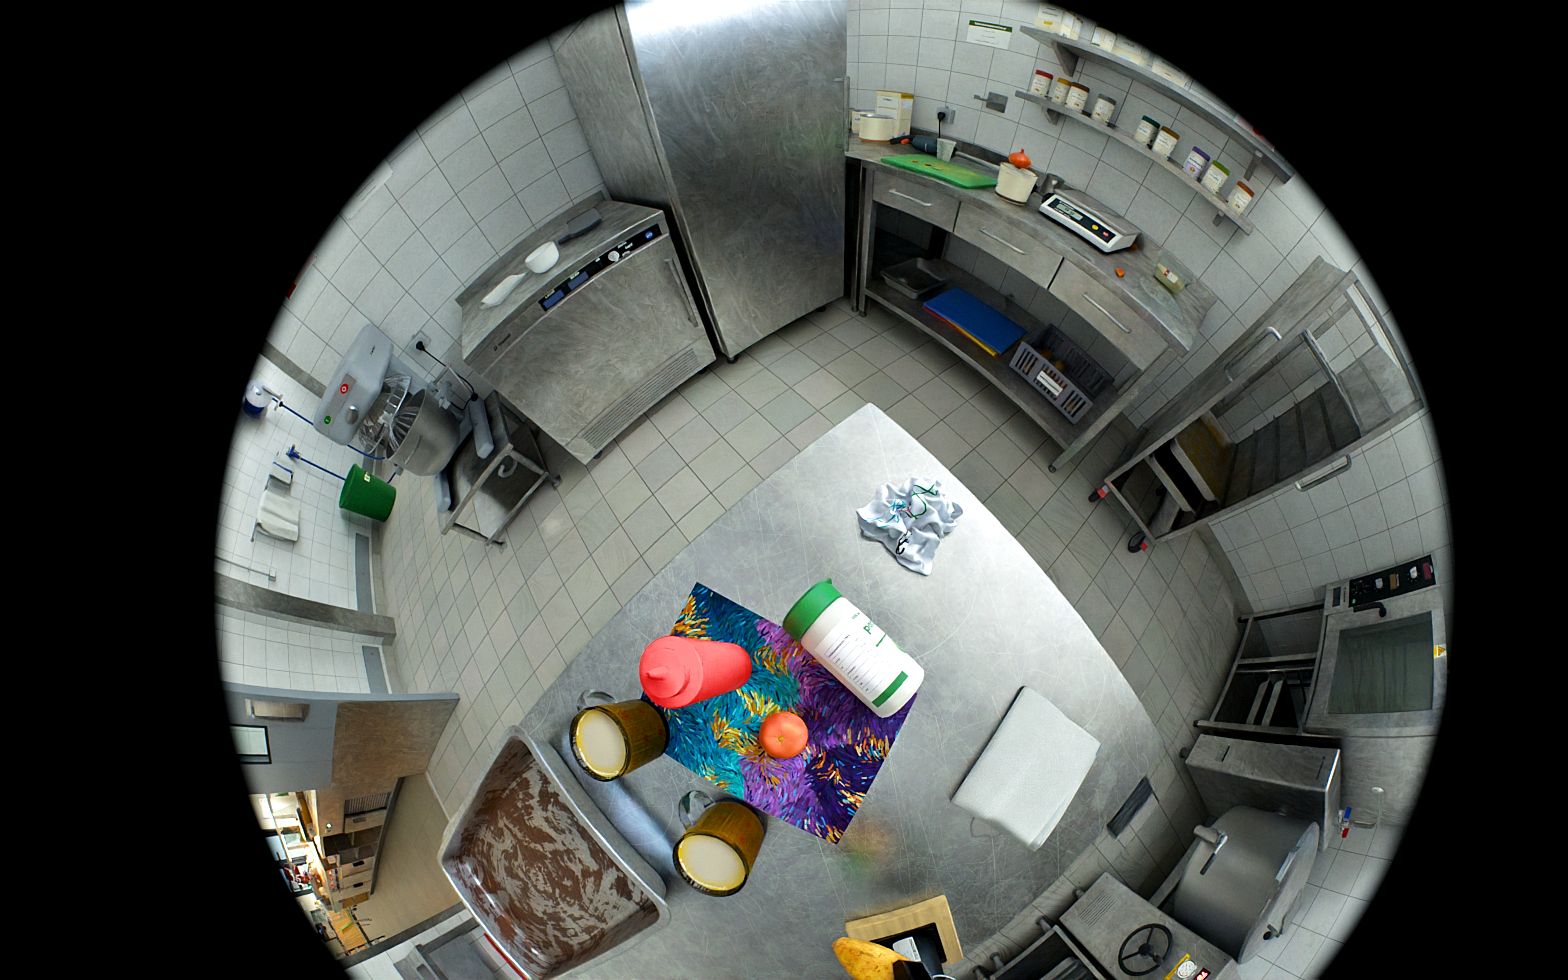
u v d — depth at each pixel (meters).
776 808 0.368
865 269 1.289
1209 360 0.774
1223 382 0.607
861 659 0.333
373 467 1.458
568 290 0.679
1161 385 1.088
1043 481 1.417
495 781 0.324
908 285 1.310
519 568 1.357
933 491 0.417
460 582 1.347
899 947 0.292
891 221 1.476
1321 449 0.319
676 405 1.499
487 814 0.336
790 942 0.328
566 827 0.352
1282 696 0.787
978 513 0.433
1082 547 1.360
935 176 0.677
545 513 1.407
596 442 1.298
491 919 0.264
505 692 1.243
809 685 0.395
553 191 0.547
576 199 0.660
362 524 1.233
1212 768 0.881
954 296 1.348
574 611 1.317
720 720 0.387
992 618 0.408
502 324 0.584
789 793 0.371
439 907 0.857
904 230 1.485
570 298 0.708
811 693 0.393
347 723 0.481
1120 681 0.390
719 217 0.750
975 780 0.353
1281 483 0.503
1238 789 0.733
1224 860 0.514
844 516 0.432
